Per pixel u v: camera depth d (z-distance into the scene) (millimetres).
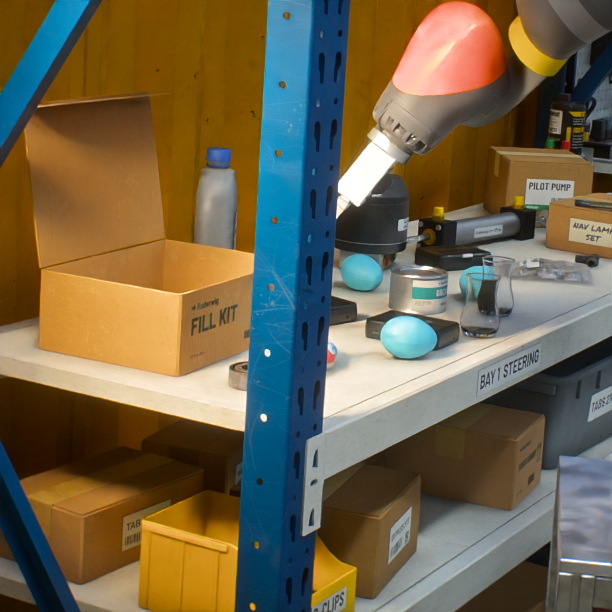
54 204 2206
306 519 1897
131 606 2123
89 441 2715
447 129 2192
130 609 2114
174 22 2725
